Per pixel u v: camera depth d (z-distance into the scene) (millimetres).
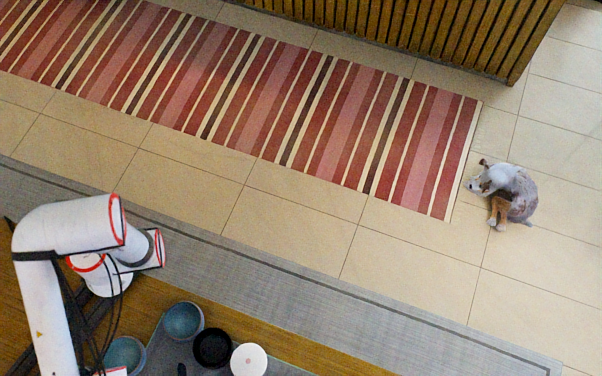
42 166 2810
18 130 2909
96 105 2976
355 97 2979
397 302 2474
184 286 2515
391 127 2891
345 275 2539
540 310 2457
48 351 1174
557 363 2349
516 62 2792
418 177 2756
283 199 2715
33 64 3100
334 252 2588
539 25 2524
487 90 2998
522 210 2584
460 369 2342
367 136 2867
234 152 2837
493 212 2640
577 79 3027
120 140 2875
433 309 2463
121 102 2977
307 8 3000
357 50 3131
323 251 2591
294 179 2764
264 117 2926
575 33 3173
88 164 2813
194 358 1644
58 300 1188
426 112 2931
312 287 2507
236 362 1557
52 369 1180
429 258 2571
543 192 2719
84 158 2828
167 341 1667
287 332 1677
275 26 3217
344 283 2514
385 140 2856
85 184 2760
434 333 2411
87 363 1641
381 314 2450
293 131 2886
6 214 2685
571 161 2796
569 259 2562
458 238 2614
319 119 2917
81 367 1173
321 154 2821
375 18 2874
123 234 1196
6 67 3091
